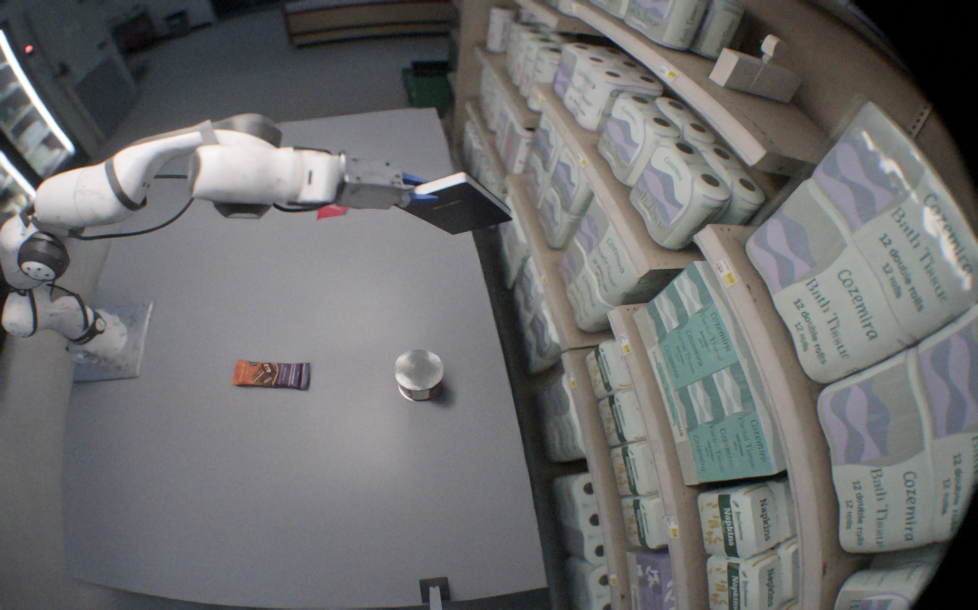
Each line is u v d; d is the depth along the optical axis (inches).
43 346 74.36
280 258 43.34
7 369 71.24
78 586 49.54
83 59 84.09
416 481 32.55
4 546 49.99
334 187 17.36
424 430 34.60
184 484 31.86
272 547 29.65
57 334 75.89
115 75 107.51
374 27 136.00
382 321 39.55
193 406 35.39
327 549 29.75
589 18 27.85
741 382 21.83
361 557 29.50
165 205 48.51
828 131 18.89
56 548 52.75
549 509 55.39
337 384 36.56
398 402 35.78
